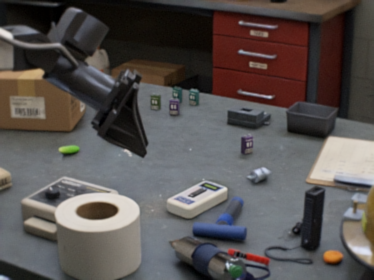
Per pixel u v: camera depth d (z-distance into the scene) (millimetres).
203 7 3586
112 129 1152
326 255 1364
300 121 1980
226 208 1581
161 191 1660
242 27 3548
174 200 1554
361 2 3797
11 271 1367
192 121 2090
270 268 1349
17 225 1500
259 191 1660
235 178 1727
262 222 1520
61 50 1081
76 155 1855
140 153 1169
